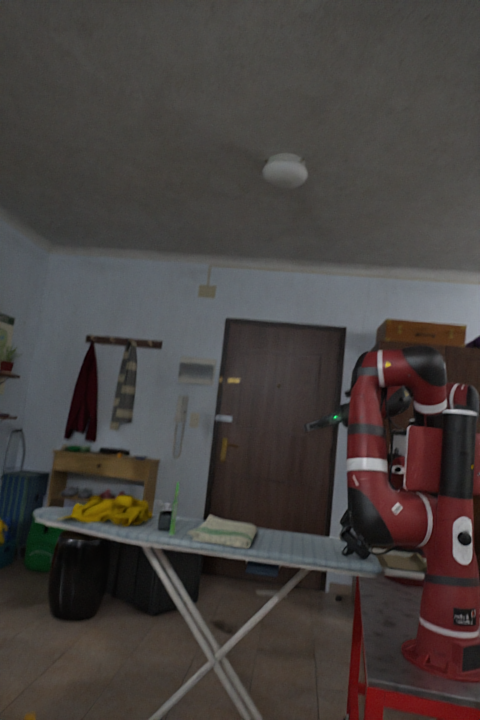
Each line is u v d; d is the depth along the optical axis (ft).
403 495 4.233
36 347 14.408
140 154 8.922
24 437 14.077
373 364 4.497
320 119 7.380
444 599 3.870
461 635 3.786
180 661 8.197
